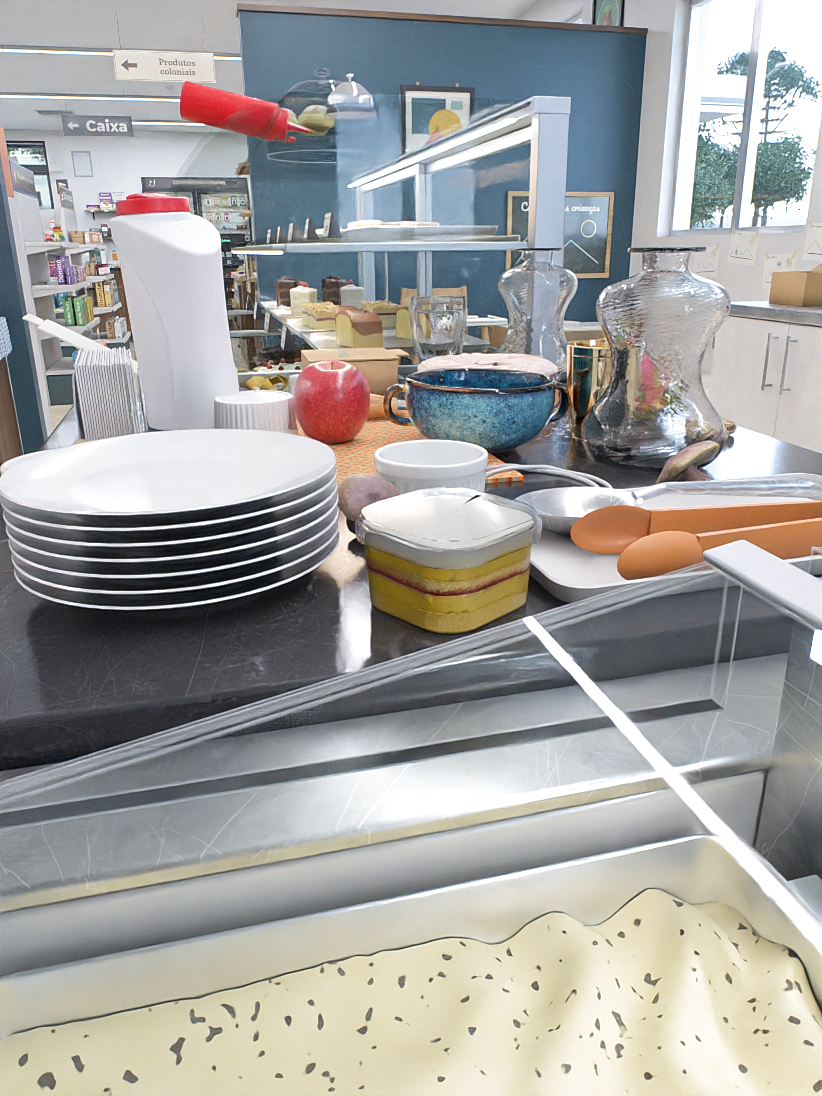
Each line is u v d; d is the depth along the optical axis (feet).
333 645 1.392
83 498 1.544
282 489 1.498
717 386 10.007
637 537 1.762
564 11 17.249
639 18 14.511
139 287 2.865
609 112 14.641
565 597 1.522
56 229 20.489
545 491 1.966
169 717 1.234
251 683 1.272
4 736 1.176
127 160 37.635
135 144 37.499
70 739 1.204
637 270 15.474
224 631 1.447
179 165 38.260
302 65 13.133
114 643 1.406
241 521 1.551
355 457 2.582
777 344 8.878
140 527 1.335
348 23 13.097
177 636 1.430
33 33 20.440
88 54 22.749
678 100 13.977
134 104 30.636
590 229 15.251
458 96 13.873
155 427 3.077
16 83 26.415
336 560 1.771
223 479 1.661
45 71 24.764
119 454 1.807
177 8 18.582
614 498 1.955
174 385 2.911
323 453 1.724
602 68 14.350
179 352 2.858
